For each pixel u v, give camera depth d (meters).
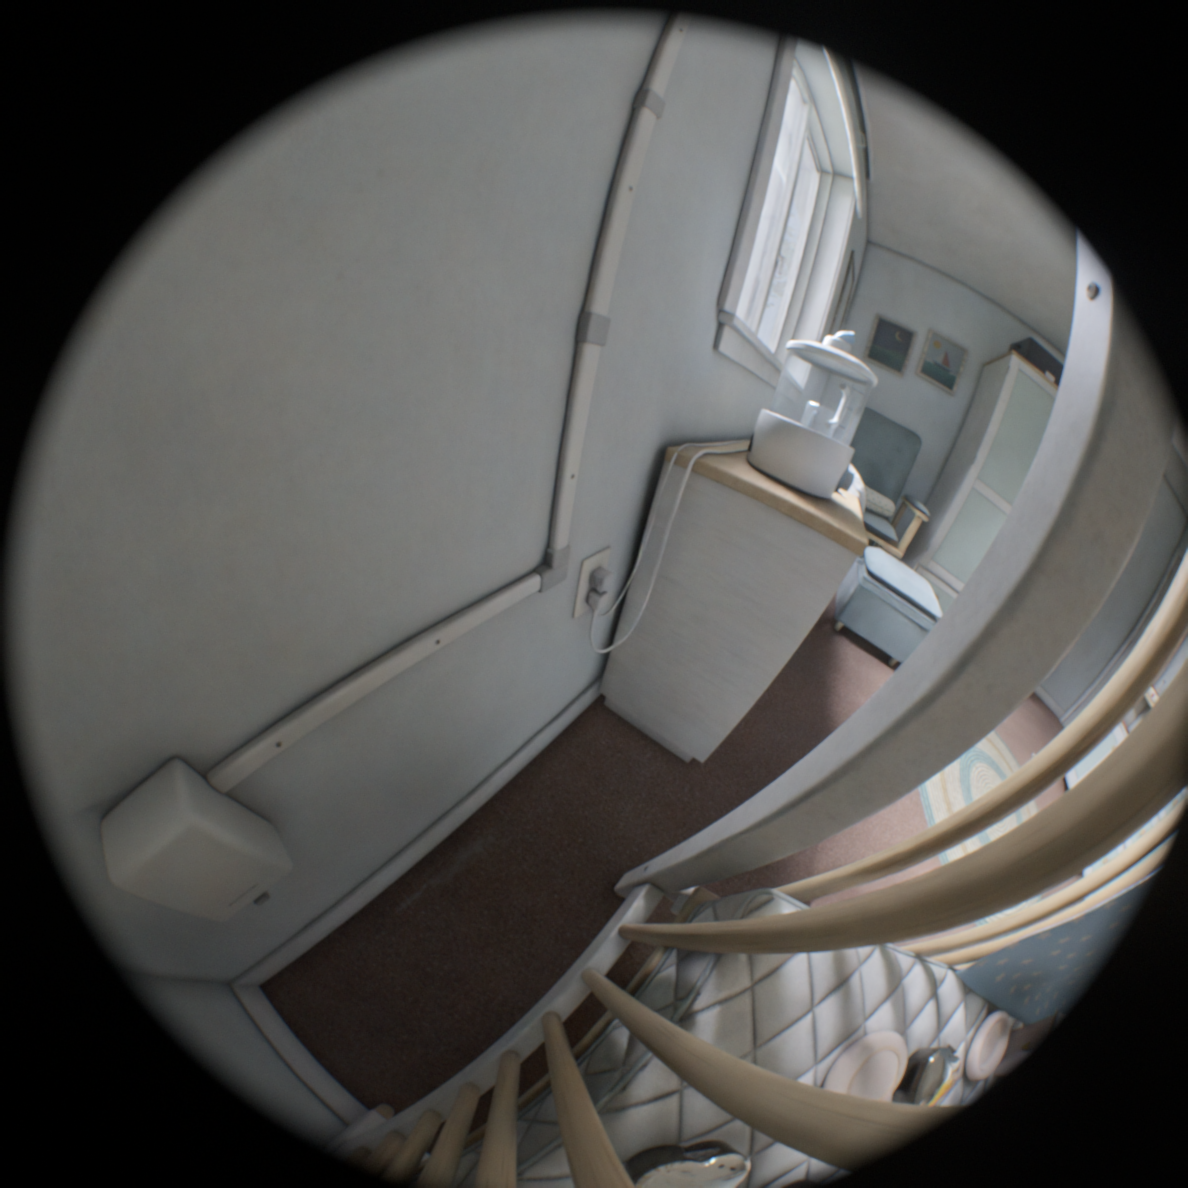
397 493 0.215
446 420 0.214
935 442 1.553
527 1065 0.247
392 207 0.079
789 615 0.487
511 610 0.416
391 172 0.058
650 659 0.711
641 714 0.814
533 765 0.738
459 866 0.531
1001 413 0.881
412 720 0.353
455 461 0.242
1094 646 0.940
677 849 0.343
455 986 0.346
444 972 0.362
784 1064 0.086
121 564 0.058
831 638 1.355
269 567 0.154
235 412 0.092
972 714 0.087
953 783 0.812
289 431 0.127
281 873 0.171
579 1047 0.156
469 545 0.304
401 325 0.142
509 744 0.624
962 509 1.306
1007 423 0.883
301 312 0.089
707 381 0.500
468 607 0.343
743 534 0.477
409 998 0.299
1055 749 0.067
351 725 0.274
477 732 0.497
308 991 0.219
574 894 0.538
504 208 0.123
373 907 0.413
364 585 0.228
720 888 0.577
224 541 0.119
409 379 0.171
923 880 0.055
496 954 0.416
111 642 0.058
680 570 0.572
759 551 0.473
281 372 0.103
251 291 0.058
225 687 0.146
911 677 0.119
